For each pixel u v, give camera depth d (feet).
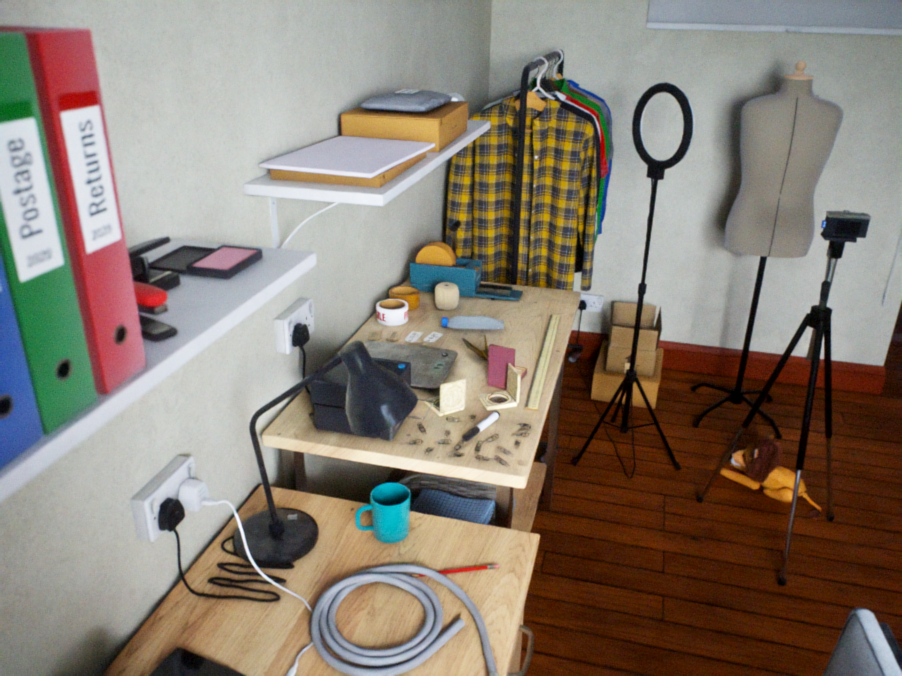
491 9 11.516
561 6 11.264
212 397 4.984
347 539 5.121
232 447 5.325
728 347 12.669
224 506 5.315
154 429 4.401
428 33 8.593
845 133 10.973
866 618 3.851
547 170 9.201
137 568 4.401
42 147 2.238
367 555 4.979
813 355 7.859
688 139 8.416
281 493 5.578
